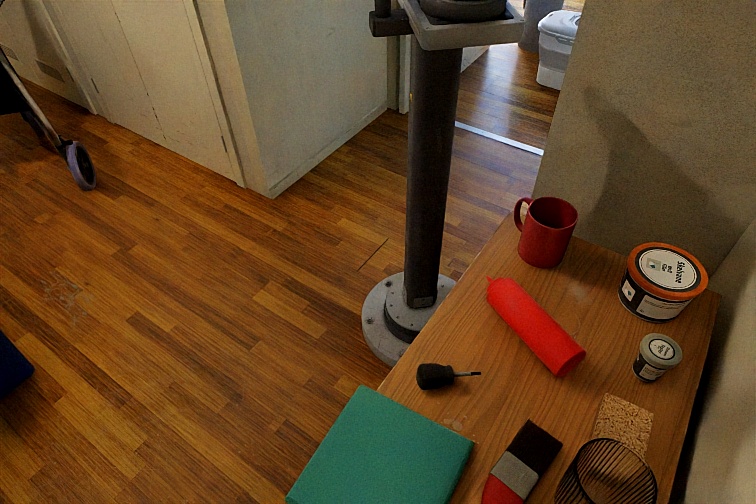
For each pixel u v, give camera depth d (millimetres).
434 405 678
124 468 1230
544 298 804
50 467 1235
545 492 598
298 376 1400
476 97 2467
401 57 2173
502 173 2034
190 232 1821
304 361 1434
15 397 1370
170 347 1475
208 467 1229
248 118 1692
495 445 638
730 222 959
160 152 2181
